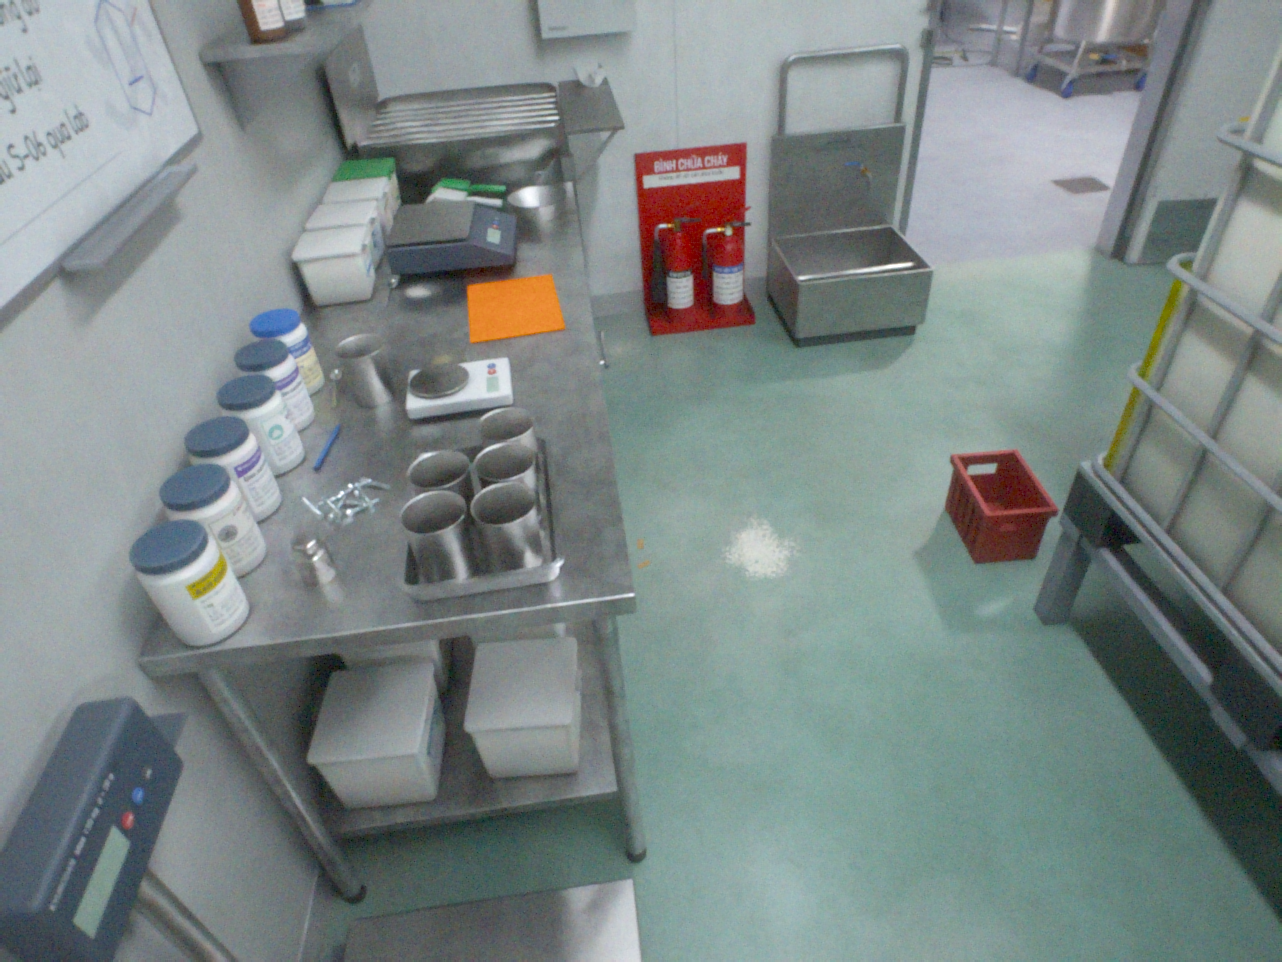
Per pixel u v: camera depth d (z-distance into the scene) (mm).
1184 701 1913
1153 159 3495
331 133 2388
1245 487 1422
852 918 1581
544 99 2989
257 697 1456
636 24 2826
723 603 2244
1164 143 3389
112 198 1167
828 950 1539
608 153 3203
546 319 1808
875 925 1569
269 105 1895
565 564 1195
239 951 1283
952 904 1590
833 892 1622
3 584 882
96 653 1024
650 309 3636
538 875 1685
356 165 2355
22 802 870
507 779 1620
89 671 1006
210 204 1514
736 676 2049
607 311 3632
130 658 1093
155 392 1240
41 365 987
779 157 3246
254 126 1784
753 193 3376
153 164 1297
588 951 1481
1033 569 2272
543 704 1524
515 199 2324
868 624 2154
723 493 2615
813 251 3508
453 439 1466
